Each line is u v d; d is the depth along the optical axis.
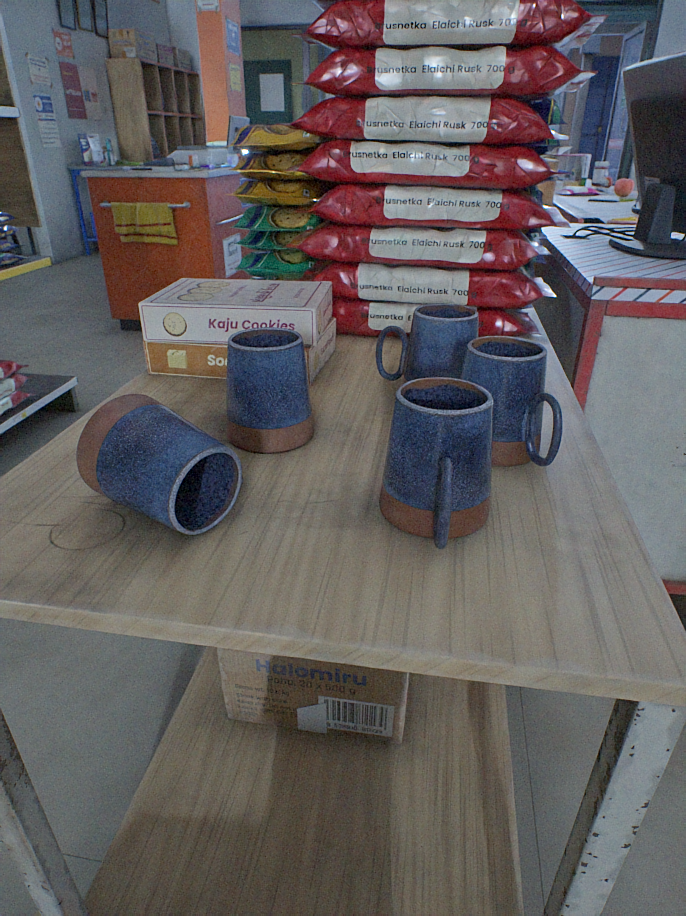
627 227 1.517
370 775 0.903
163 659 1.283
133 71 5.903
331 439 0.634
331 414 0.692
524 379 0.546
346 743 0.951
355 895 0.756
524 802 1.005
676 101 1.027
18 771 0.565
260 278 1.172
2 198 2.105
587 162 3.135
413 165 0.826
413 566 0.446
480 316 0.914
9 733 0.548
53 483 0.551
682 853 0.929
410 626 0.390
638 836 0.953
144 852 0.801
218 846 0.809
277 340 0.630
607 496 0.534
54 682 1.226
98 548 0.464
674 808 0.994
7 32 4.581
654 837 0.951
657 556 1.114
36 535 0.478
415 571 0.440
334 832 0.827
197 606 0.406
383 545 0.469
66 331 3.492
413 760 0.925
